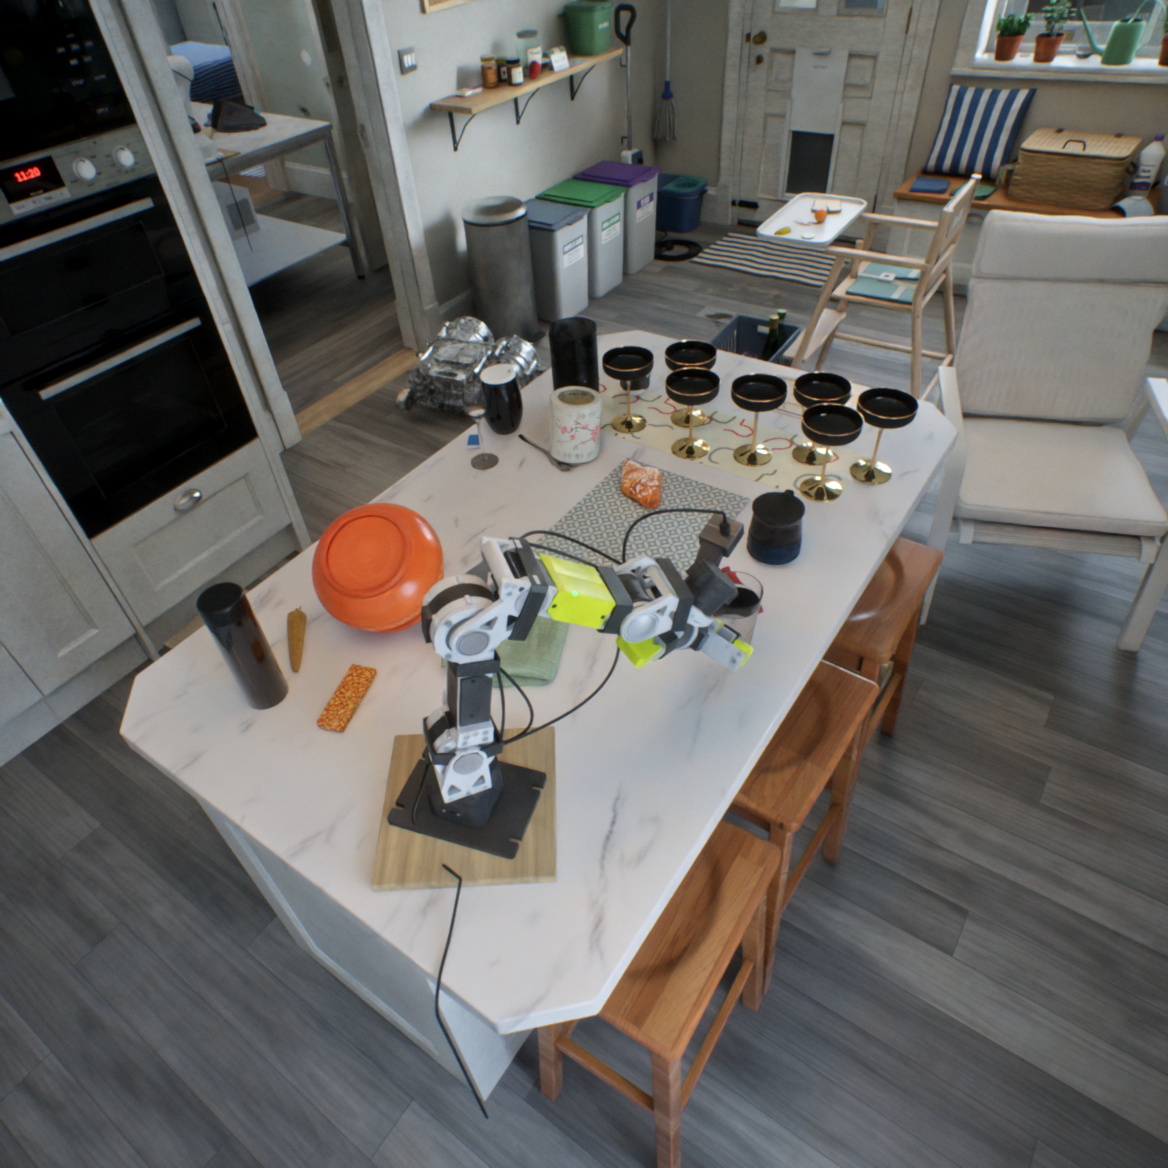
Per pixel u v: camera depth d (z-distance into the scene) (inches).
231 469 100.97
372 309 175.09
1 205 71.96
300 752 46.54
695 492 61.35
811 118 172.48
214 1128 64.76
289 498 110.21
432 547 50.36
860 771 84.54
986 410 102.37
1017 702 89.56
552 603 33.88
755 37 167.57
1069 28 146.85
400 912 39.23
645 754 44.94
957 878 75.59
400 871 40.08
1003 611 99.50
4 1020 71.96
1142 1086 63.01
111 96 75.92
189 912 78.00
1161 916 72.04
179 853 82.68
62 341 79.76
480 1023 57.92
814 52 164.44
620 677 49.07
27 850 84.12
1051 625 97.36
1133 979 68.47
